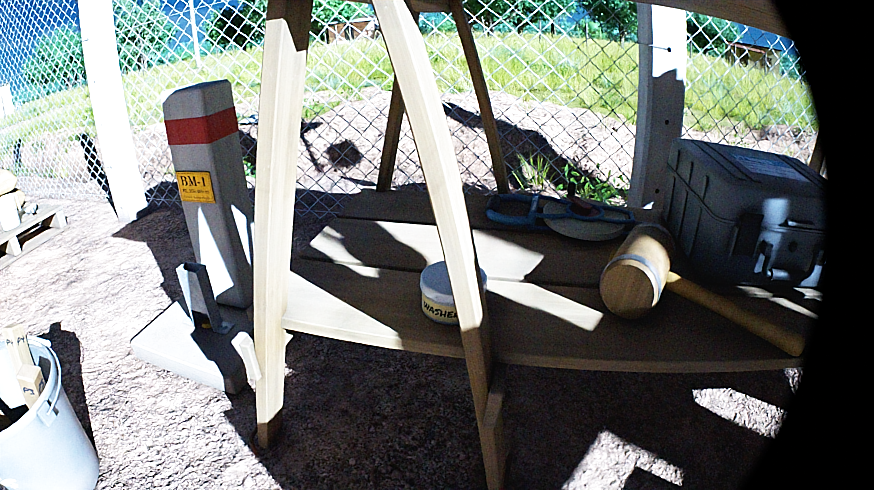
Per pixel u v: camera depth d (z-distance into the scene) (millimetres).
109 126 1618
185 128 861
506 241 719
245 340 576
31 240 1729
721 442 487
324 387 852
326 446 707
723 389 598
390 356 922
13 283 1339
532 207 755
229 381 819
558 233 728
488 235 746
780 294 421
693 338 411
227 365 849
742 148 581
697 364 375
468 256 412
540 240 707
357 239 781
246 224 1005
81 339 1025
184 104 838
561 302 541
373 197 961
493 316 538
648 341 432
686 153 585
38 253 1581
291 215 520
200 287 910
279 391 669
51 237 1725
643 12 815
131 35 31935
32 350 629
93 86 1563
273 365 608
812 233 364
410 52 340
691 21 30886
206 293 930
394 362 903
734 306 385
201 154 874
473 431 698
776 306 400
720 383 616
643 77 897
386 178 971
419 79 348
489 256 679
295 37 396
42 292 1270
